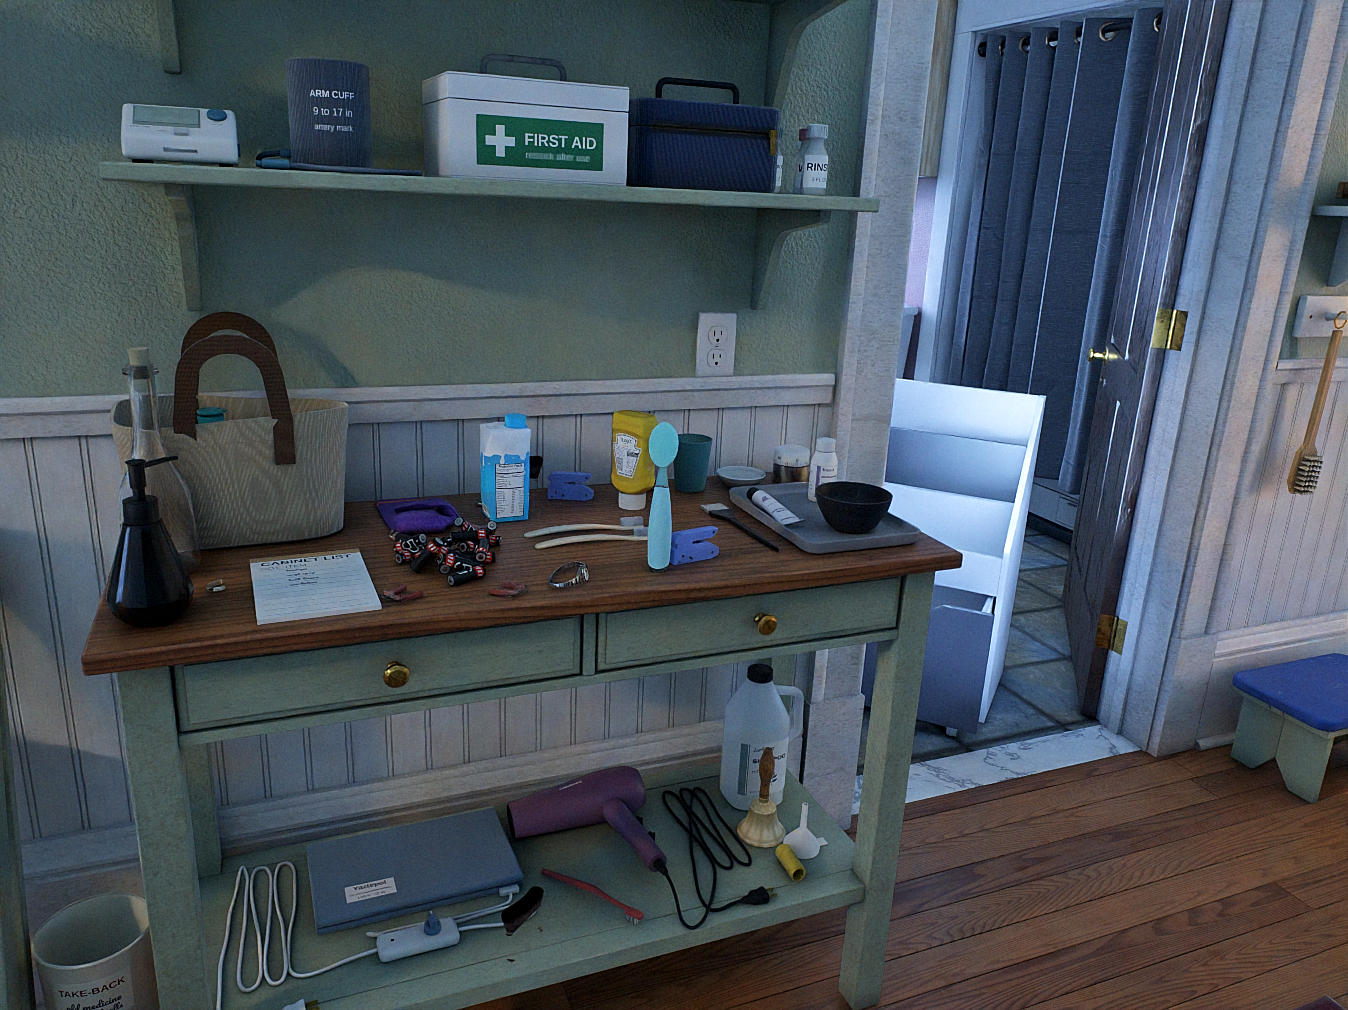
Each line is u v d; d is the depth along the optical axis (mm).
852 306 1724
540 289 1528
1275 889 1955
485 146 1249
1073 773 2324
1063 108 3539
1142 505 2384
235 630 1048
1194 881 1967
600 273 1557
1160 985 1697
